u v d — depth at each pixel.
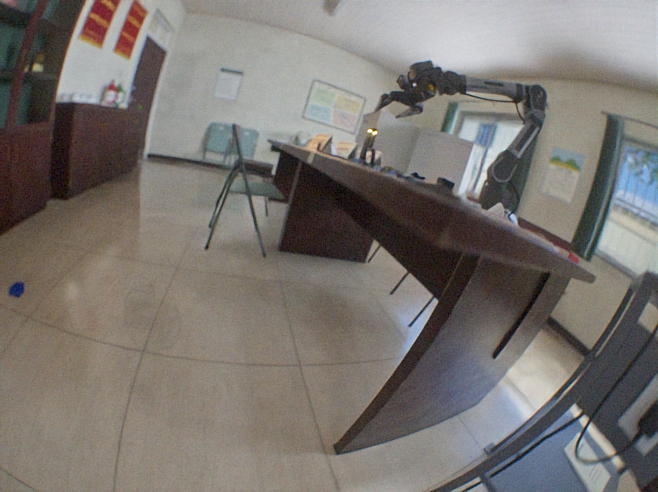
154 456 0.356
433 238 0.175
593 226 1.439
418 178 0.964
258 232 1.491
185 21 2.652
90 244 0.989
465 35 2.009
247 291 1.192
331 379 0.835
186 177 2.961
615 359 0.135
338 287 1.512
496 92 0.505
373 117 1.148
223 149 3.932
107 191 1.720
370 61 3.967
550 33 1.090
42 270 0.634
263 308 1.112
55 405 0.282
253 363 0.799
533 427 0.216
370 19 2.466
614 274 1.202
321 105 4.167
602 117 1.221
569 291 1.685
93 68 1.267
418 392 0.458
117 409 0.413
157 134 3.488
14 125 0.461
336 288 1.493
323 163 0.459
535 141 2.083
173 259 1.209
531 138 0.485
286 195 3.019
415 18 2.099
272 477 0.434
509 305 0.419
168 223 1.578
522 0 0.933
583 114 1.455
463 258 0.338
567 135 1.720
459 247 0.177
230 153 4.014
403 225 1.030
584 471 0.165
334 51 3.725
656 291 0.098
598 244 1.454
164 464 0.351
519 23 1.262
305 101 4.062
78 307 0.626
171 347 0.715
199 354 0.743
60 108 0.916
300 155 0.679
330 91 4.082
